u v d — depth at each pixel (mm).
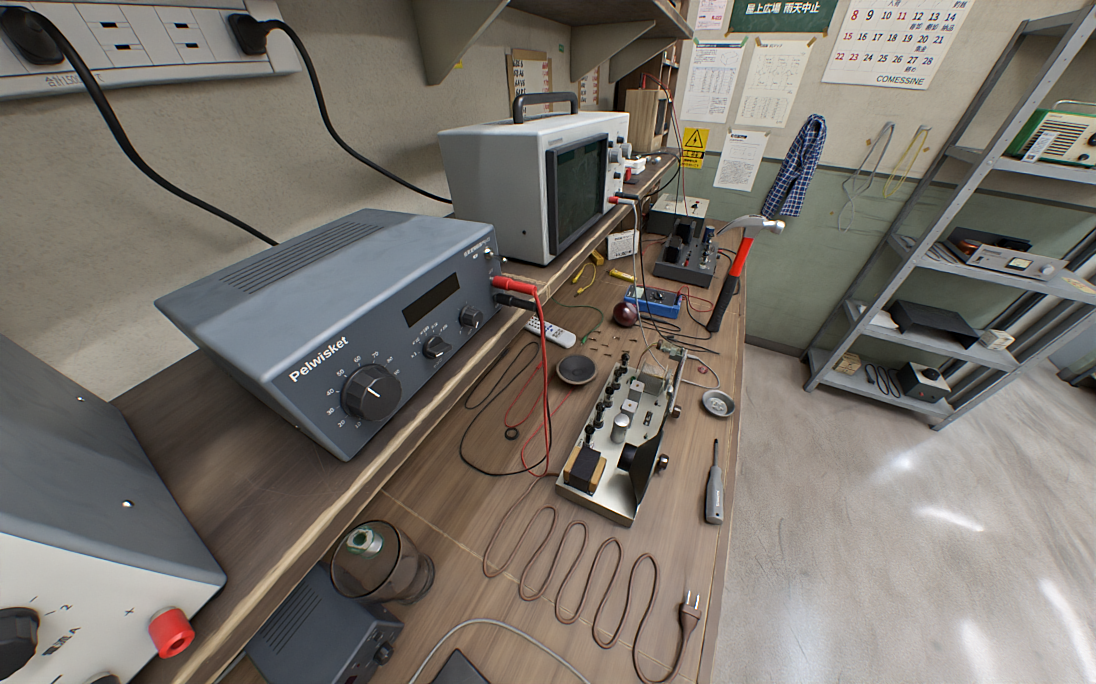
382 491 532
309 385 148
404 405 225
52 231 182
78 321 205
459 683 336
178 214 243
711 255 1076
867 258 1322
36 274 180
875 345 1536
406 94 403
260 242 309
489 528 486
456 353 266
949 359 1387
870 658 801
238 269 213
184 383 244
